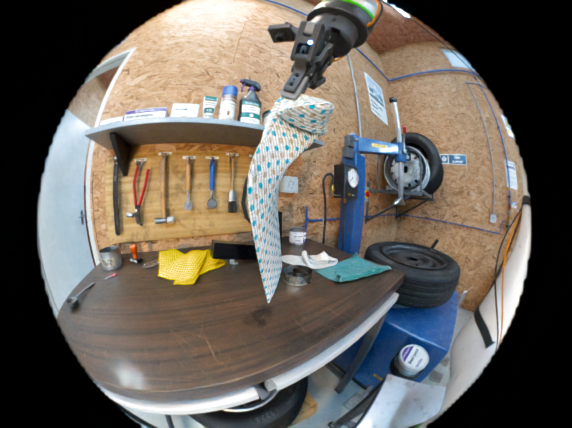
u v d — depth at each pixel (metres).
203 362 0.149
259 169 0.128
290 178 0.788
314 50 0.099
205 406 0.100
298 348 0.194
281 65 0.658
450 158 1.036
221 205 0.663
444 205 1.207
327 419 0.387
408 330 0.431
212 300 0.300
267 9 0.423
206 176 0.605
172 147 0.512
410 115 1.321
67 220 0.476
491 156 0.526
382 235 1.575
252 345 0.196
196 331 0.205
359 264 0.500
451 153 1.010
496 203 0.590
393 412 0.111
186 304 0.270
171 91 0.429
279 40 0.129
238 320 0.251
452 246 1.135
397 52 0.983
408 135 0.998
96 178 0.334
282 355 0.180
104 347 0.084
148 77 0.332
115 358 0.082
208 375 0.130
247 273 0.440
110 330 0.125
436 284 0.399
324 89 0.852
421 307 0.432
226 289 0.349
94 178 0.327
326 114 0.127
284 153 0.153
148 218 0.500
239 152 0.673
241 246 0.486
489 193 0.665
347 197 0.842
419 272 0.458
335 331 0.225
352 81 0.995
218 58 0.477
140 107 0.374
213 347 0.180
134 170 0.431
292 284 0.383
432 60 0.607
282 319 0.262
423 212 1.457
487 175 0.650
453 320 0.370
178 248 0.601
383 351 0.502
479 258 0.807
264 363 0.165
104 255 0.291
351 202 0.943
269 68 0.630
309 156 0.880
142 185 0.464
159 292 0.286
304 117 0.126
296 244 0.719
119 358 0.088
